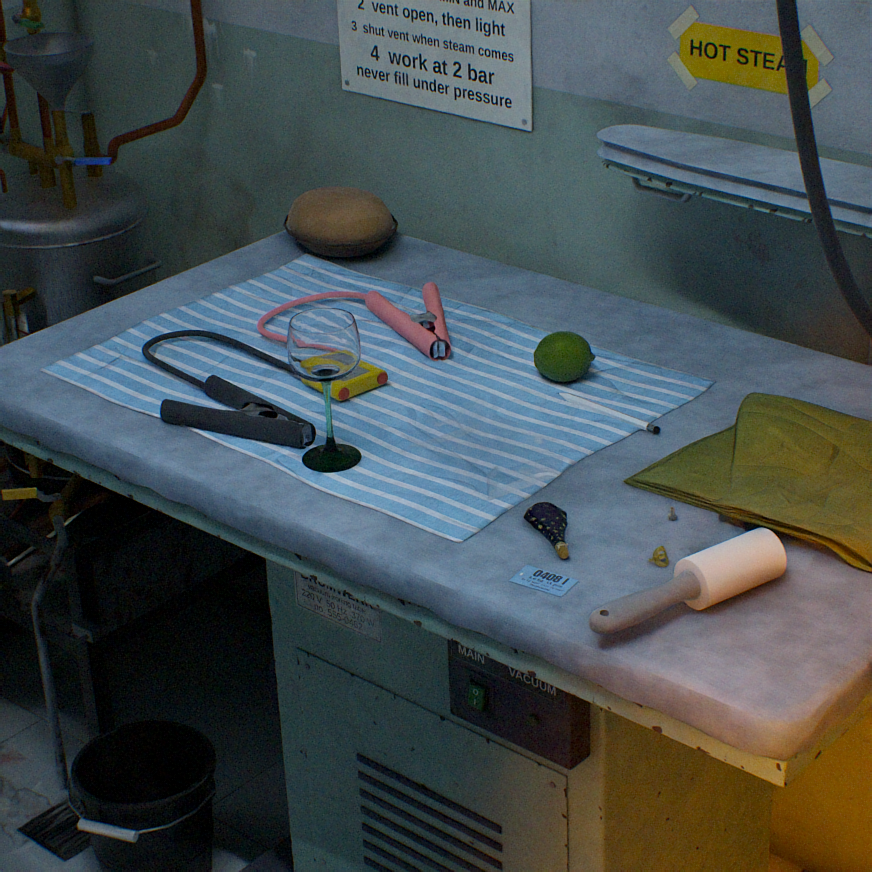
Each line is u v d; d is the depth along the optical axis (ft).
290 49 9.408
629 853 7.376
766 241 7.927
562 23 8.218
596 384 7.489
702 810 7.762
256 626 11.245
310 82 9.399
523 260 8.886
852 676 5.656
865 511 6.346
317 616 7.865
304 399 7.467
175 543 9.793
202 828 9.010
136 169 10.587
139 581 9.667
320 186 9.631
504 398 7.407
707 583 5.897
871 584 6.089
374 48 9.003
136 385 7.638
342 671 7.874
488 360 7.730
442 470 6.891
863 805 8.726
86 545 9.317
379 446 7.080
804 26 7.430
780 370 7.548
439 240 9.206
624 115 8.178
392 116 9.109
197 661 10.934
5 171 10.368
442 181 9.047
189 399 7.503
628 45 8.028
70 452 7.435
